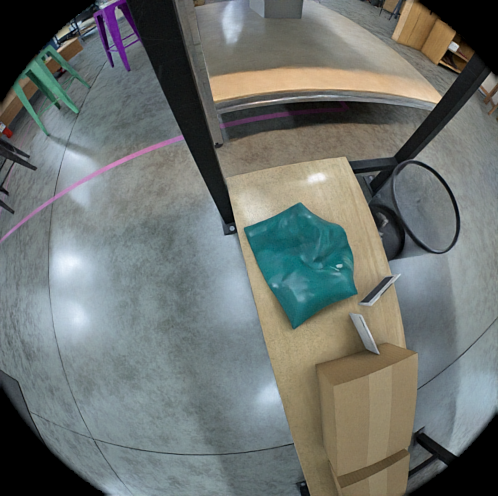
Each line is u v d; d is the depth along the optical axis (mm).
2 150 470
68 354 567
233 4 901
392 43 1167
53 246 680
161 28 105
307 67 581
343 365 340
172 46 131
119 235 684
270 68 576
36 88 1026
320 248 399
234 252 665
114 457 442
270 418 534
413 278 633
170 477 439
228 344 599
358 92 567
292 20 749
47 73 487
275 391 560
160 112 829
